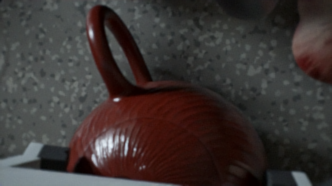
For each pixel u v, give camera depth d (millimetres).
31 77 329
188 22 312
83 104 322
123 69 319
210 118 244
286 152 301
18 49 330
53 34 327
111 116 247
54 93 326
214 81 309
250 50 306
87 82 322
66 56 325
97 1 322
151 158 232
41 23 328
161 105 244
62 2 326
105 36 249
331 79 277
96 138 244
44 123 327
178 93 251
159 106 244
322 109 298
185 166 231
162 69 314
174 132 236
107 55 247
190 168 231
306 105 300
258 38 305
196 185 231
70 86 324
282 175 239
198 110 245
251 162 246
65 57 325
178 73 313
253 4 196
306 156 299
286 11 303
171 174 230
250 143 251
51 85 326
